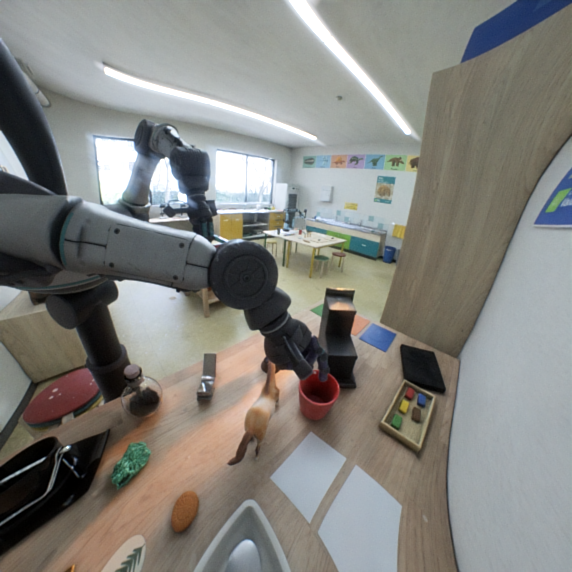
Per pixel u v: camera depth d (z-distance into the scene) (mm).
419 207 802
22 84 282
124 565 253
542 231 394
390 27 1358
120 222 142
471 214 665
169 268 156
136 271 149
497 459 262
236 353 698
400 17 1285
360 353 740
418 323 894
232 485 333
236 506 303
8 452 933
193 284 167
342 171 5700
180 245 157
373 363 692
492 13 1281
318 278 3744
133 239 144
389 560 267
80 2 1456
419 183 779
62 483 308
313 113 3493
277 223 6510
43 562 263
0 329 1029
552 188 431
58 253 122
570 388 212
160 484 317
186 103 3151
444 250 764
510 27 630
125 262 144
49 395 829
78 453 341
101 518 282
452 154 663
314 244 3632
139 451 344
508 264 544
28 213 111
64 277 305
